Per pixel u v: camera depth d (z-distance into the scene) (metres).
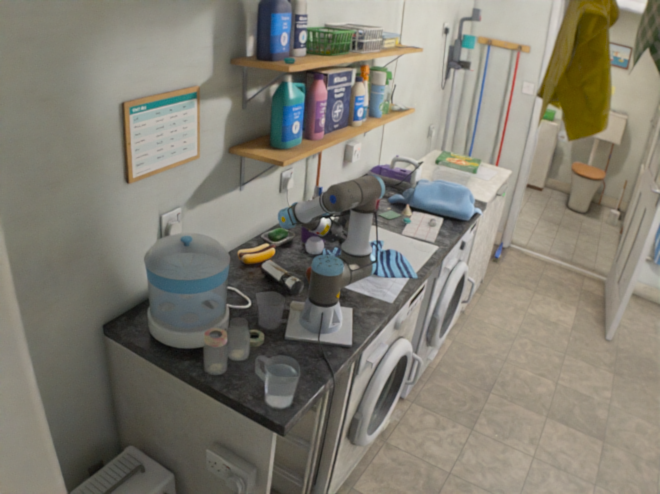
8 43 1.031
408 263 1.939
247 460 1.411
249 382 1.389
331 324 1.556
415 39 2.755
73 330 1.502
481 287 3.562
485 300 3.419
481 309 3.325
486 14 3.435
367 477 2.205
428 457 2.290
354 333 1.577
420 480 2.180
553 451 2.278
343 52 1.843
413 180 2.595
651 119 4.437
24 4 1.021
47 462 0.371
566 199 5.180
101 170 1.379
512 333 3.100
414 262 1.956
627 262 3.083
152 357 1.488
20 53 1.064
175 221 1.682
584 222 4.668
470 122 3.886
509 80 3.549
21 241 1.255
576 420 2.445
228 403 1.355
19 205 1.214
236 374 1.416
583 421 2.435
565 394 2.616
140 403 1.645
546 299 3.443
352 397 1.739
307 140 1.881
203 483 1.616
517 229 4.431
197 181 1.712
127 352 1.563
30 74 1.105
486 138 3.858
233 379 1.399
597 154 4.967
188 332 1.465
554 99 1.442
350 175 2.641
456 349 2.966
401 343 1.927
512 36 3.390
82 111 1.259
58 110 1.202
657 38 1.225
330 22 2.000
